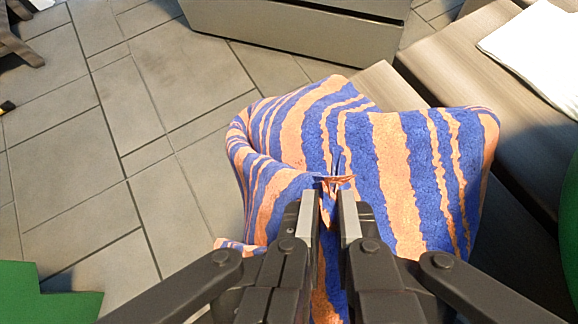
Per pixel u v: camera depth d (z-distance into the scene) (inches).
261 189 6.74
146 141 42.94
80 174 41.49
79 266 36.27
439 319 2.87
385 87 9.28
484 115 6.27
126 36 52.17
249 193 7.96
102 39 52.28
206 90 45.96
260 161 6.89
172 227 37.49
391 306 2.22
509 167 7.99
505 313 2.33
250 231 7.92
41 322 26.88
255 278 3.11
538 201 7.62
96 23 54.12
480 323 2.39
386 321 2.09
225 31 47.95
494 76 9.19
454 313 2.87
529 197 7.79
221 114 43.94
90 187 40.55
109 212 38.89
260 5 40.42
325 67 46.15
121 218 38.44
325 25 39.63
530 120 8.49
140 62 49.38
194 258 35.75
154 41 51.15
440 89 9.12
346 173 6.53
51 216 39.20
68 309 29.77
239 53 48.59
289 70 46.42
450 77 9.28
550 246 7.10
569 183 4.89
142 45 50.97
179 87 46.59
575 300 4.64
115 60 49.97
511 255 7.08
